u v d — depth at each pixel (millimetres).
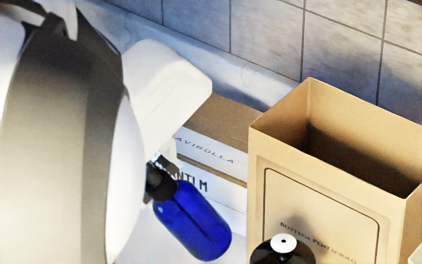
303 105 1122
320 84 1105
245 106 1316
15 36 441
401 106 1271
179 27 1400
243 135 1273
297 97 1103
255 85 1359
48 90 412
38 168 399
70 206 404
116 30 1443
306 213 1051
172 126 1025
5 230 399
